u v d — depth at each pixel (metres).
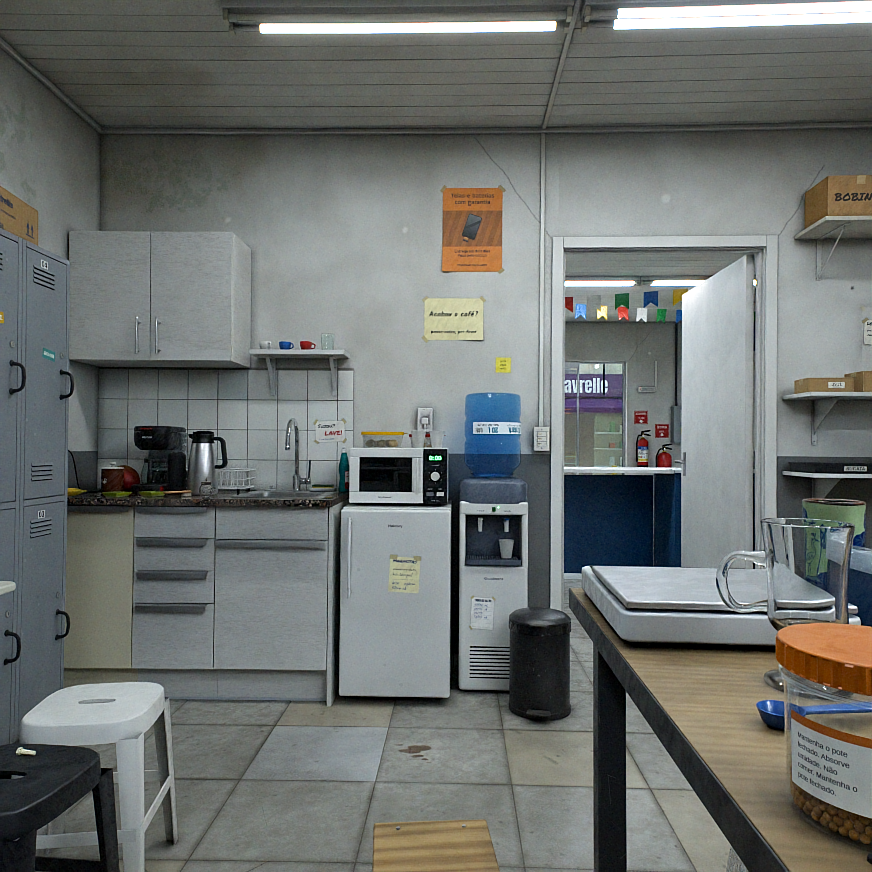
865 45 2.855
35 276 2.408
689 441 4.452
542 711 2.879
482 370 3.573
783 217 3.536
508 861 1.929
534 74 3.057
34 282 2.407
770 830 0.412
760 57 2.932
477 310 3.575
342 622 3.043
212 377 3.606
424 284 3.587
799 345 3.527
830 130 3.535
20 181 2.996
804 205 3.534
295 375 3.593
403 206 3.595
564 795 2.288
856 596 0.835
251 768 2.462
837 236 3.483
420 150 3.595
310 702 3.080
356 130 3.581
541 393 3.552
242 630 3.049
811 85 3.159
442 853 1.227
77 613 3.072
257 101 3.318
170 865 1.909
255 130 3.597
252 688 3.110
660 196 3.556
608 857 1.020
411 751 2.597
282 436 3.592
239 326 3.426
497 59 2.941
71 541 3.076
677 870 1.902
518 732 2.776
